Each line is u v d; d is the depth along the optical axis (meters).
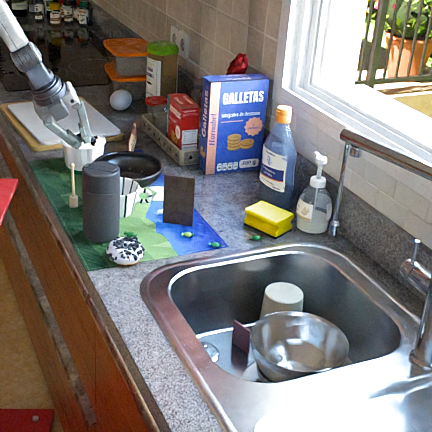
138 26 2.786
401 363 1.244
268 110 1.927
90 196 1.503
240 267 1.530
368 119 1.651
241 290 1.554
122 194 1.713
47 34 3.116
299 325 1.413
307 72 1.860
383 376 1.211
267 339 1.399
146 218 1.671
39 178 1.836
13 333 2.660
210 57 2.219
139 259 1.487
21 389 2.398
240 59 1.876
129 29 2.868
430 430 1.114
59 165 1.913
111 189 1.500
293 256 1.565
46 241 1.939
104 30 3.137
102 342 1.499
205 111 1.849
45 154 1.975
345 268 1.513
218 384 1.172
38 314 2.241
